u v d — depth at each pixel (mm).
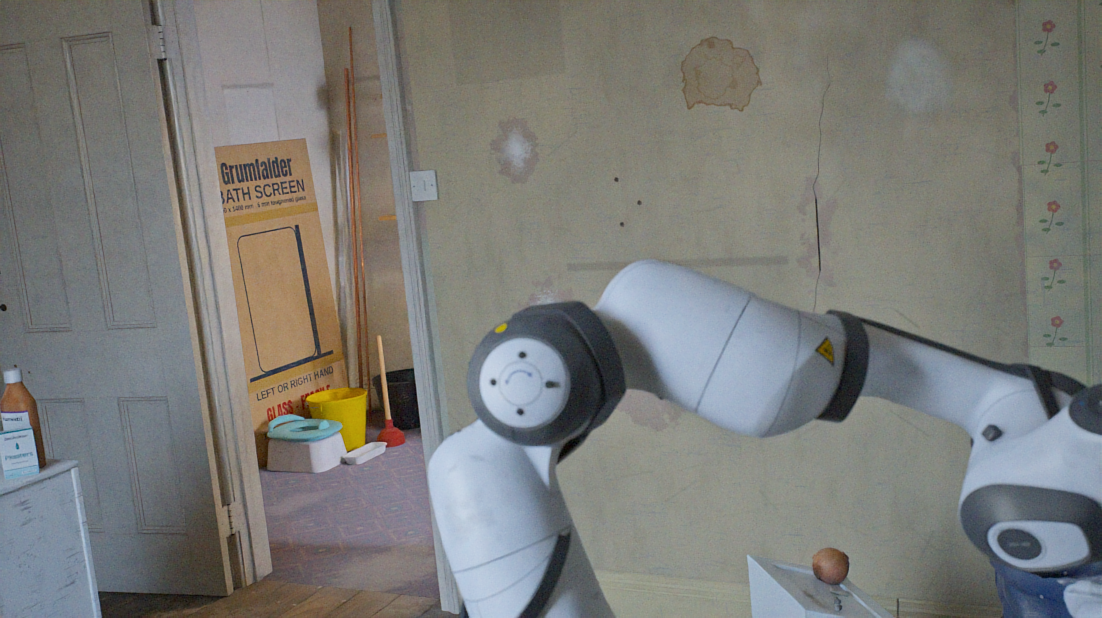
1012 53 2838
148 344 4074
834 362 982
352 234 6418
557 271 3470
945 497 3096
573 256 3438
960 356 1035
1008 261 2925
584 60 3315
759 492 3318
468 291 3614
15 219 4169
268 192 5937
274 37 6108
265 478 5578
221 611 4048
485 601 1002
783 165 3124
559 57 3346
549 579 991
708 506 3394
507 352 943
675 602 3468
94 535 4290
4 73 4075
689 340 968
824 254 3119
